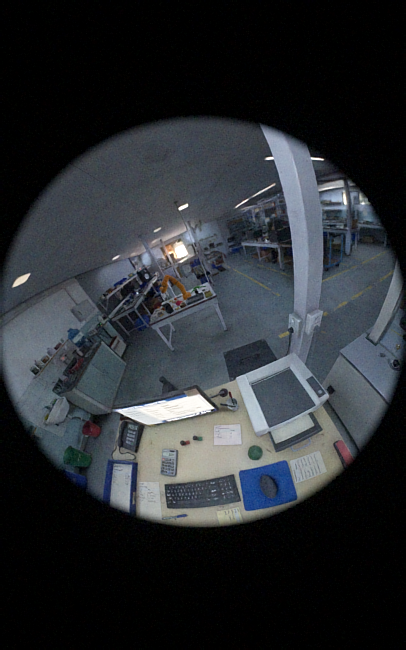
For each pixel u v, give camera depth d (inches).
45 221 19.72
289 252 146.84
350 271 82.83
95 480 34.19
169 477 18.05
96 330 94.60
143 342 126.09
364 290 61.58
